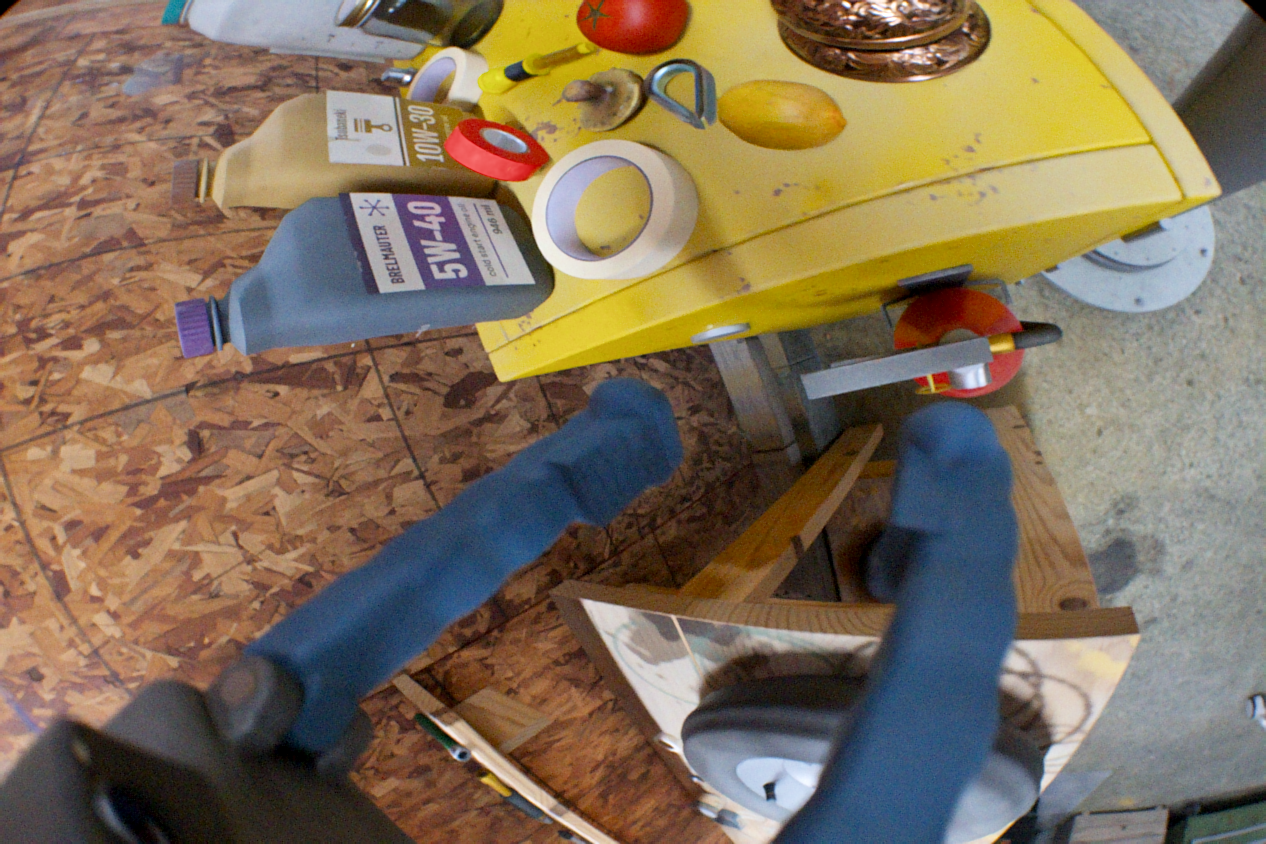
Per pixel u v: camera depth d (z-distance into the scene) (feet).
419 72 0.818
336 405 1.271
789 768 1.034
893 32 0.261
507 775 0.952
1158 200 0.238
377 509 1.321
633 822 1.710
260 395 1.088
